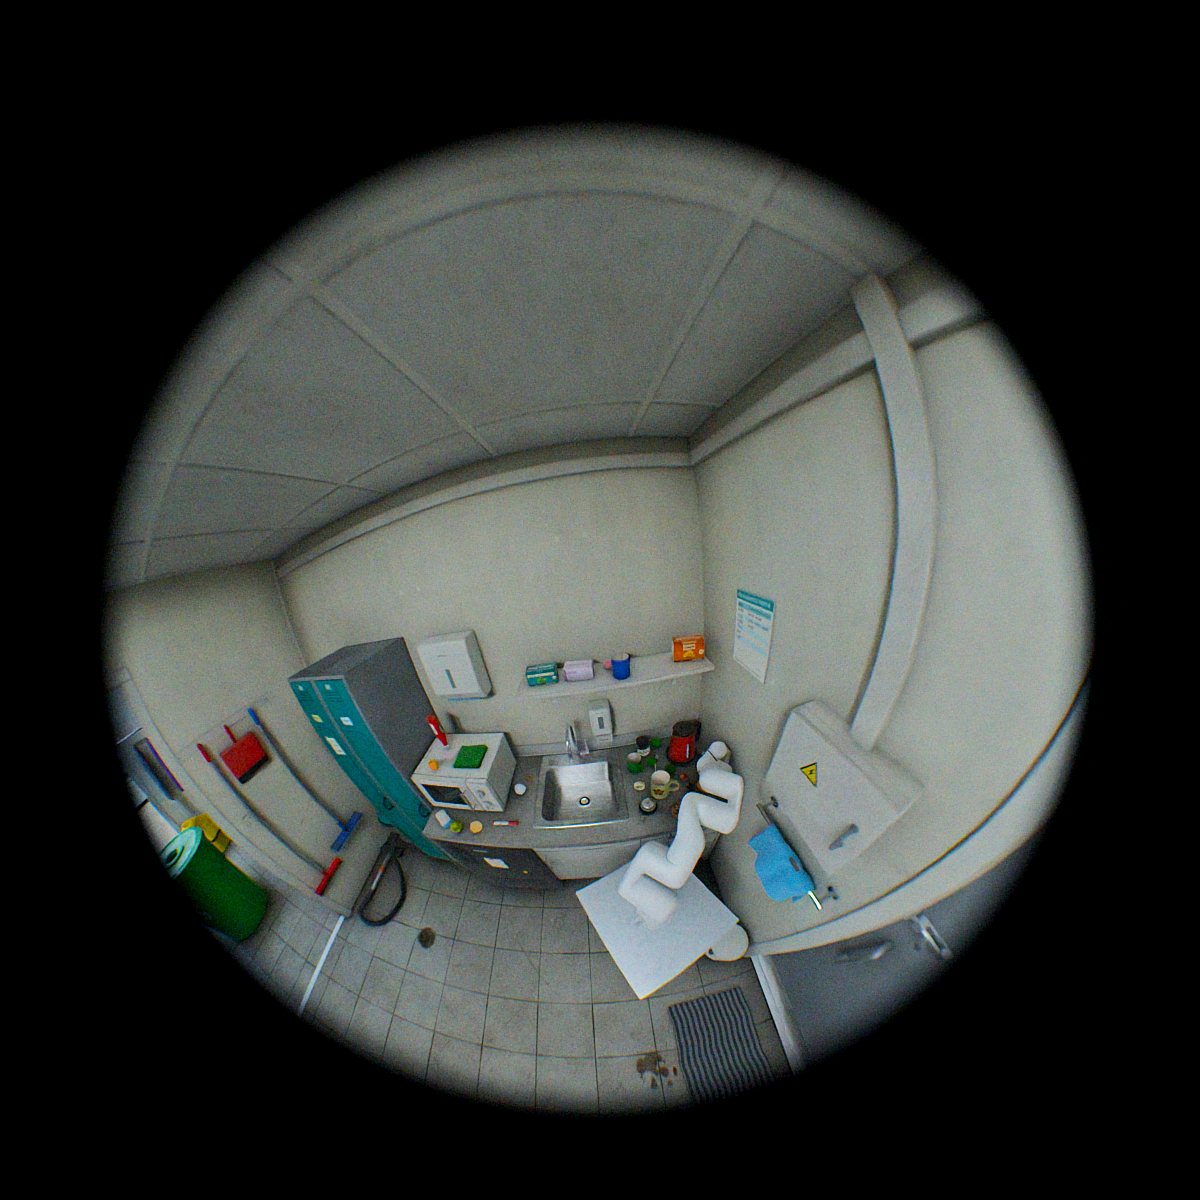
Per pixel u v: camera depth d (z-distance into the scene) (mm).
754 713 777
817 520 413
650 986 238
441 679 1039
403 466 675
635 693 1274
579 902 980
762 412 431
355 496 723
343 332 116
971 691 109
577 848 892
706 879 1002
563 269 150
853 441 254
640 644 1188
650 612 1142
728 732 984
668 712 1333
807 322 180
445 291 138
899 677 230
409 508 882
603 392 538
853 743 312
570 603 1105
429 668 1018
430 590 1038
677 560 1075
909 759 199
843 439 273
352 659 828
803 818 368
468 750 1075
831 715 403
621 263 144
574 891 1057
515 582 1060
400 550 964
